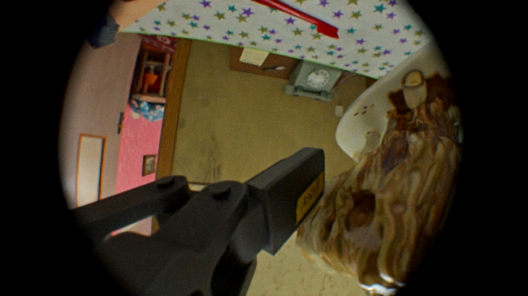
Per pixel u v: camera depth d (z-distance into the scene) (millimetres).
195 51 929
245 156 946
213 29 389
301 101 1017
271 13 326
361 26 324
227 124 939
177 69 894
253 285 915
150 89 2439
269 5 293
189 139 902
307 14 313
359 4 271
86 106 1185
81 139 1166
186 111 907
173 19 358
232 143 938
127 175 2543
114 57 1428
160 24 375
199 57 931
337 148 1040
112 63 1418
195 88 920
